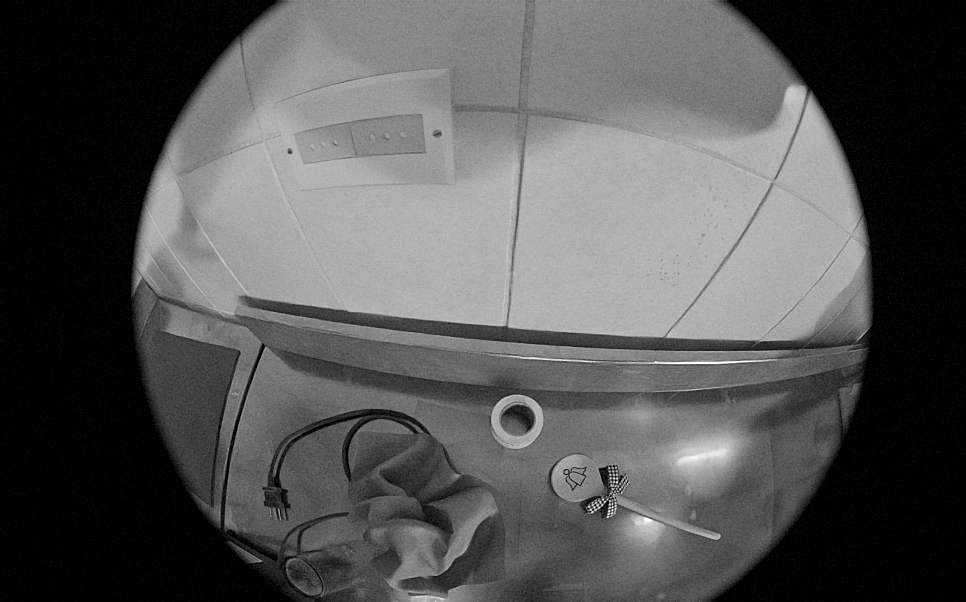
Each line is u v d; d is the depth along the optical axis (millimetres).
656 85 118
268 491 236
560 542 255
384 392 367
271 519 220
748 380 357
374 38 105
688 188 168
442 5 93
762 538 193
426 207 207
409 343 305
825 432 278
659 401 369
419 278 273
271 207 203
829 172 108
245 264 273
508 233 223
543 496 294
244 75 100
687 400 367
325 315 349
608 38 102
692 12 73
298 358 383
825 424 289
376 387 370
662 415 355
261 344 390
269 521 217
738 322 291
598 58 113
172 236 227
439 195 198
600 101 134
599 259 235
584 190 184
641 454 323
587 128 149
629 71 115
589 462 308
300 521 233
